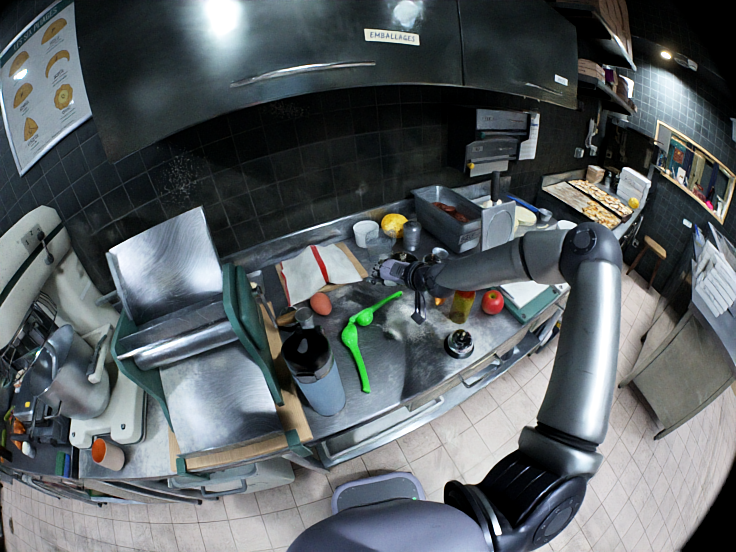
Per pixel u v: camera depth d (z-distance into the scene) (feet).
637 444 1.893
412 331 2.193
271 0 0.801
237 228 2.819
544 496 0.358
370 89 2.342
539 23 1.119
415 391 1.774
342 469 3.612
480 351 1.914
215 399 1.638
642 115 2.786
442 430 3.858
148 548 1.979
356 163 2.875
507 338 1.947
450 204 3.233
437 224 3.001
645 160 3.016
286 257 3.238
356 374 1.963
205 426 1.537
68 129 1.222
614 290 0.508
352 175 2.956
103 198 1.885
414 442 3.798
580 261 0.637
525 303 2.059
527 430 0.579
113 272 1.445
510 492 0.453
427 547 0.337
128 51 0.660
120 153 1.010
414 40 1.188
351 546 0.378
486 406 3.987
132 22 0.544
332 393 1.456
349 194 3.103
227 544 2.475
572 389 0.492
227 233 2.804
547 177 4.284
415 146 2.984
